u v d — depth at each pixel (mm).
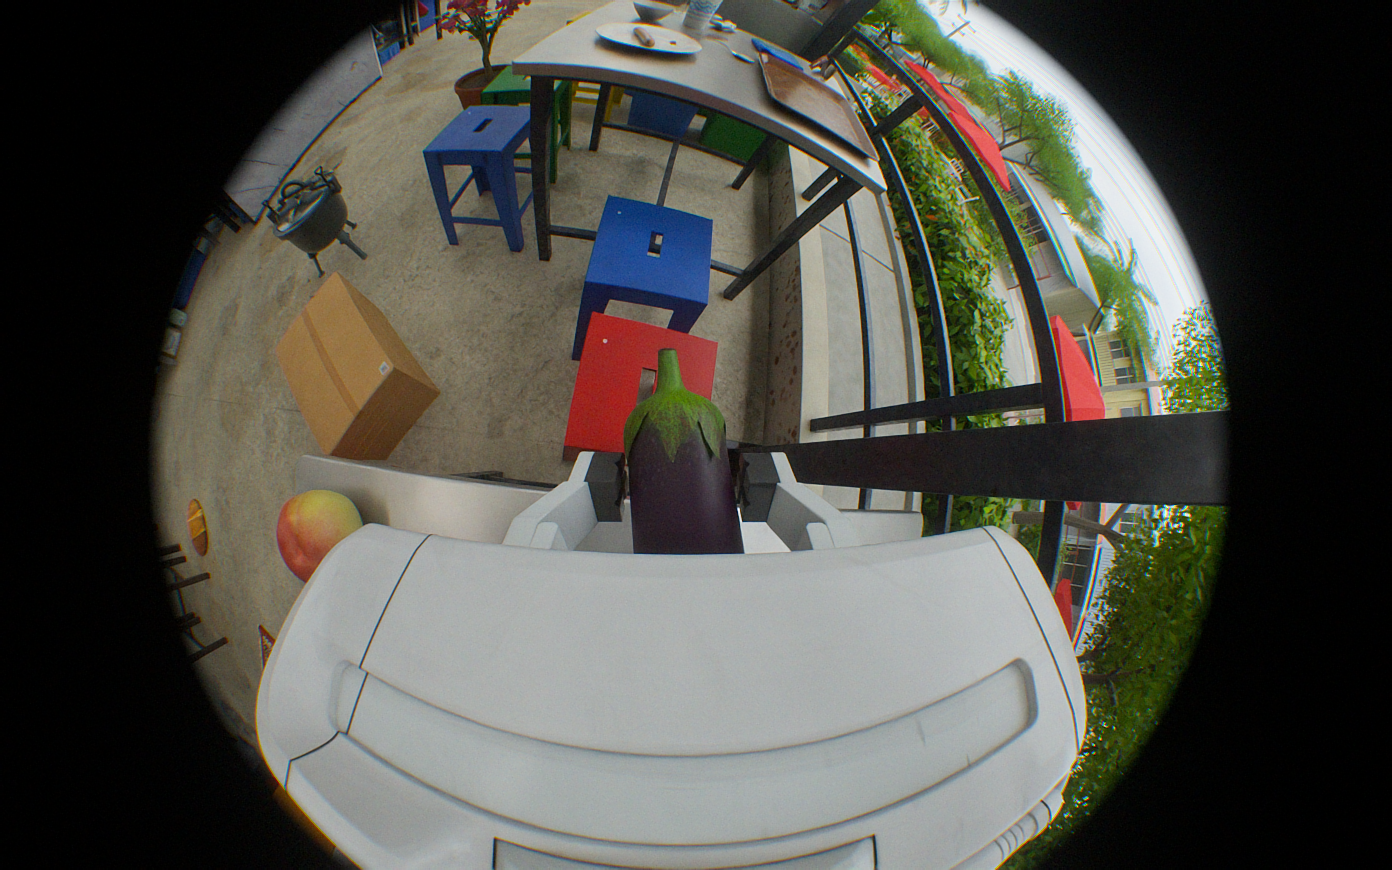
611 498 94
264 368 454
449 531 209
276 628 414
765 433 1158
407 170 642
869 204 1572
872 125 595
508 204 641
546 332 918
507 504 228
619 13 235
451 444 813
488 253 834
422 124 607
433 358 785
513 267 870
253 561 400
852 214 796
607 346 549
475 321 834
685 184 1091
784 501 90
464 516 214
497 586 51
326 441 435
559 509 82
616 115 972
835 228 1401
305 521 110
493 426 863
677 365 99
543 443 917
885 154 588
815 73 446
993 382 1258
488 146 431
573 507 87
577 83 790
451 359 809
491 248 836
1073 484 194
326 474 162
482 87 529
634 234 565
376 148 526
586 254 957
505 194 600
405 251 708
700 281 613
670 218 593
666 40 273
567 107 679
